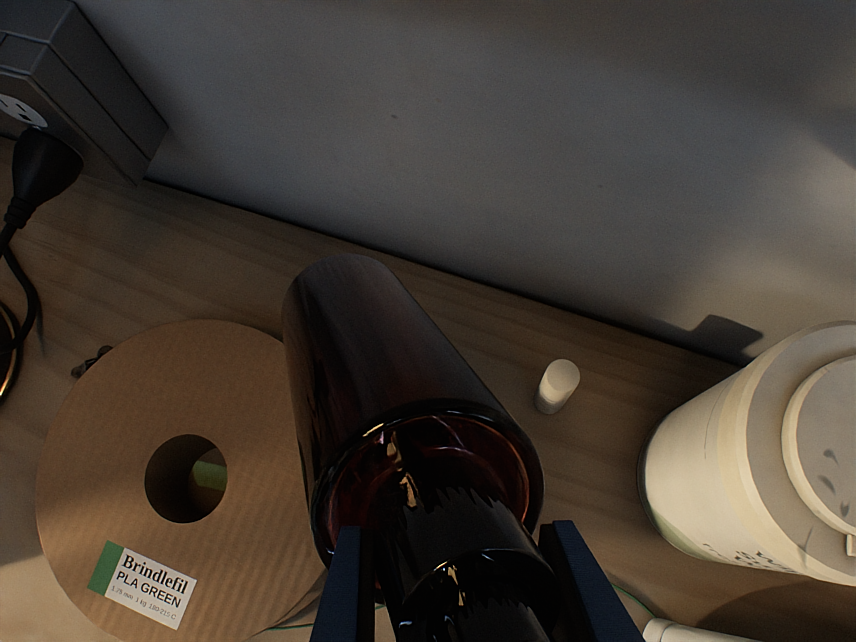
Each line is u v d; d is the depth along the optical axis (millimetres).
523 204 365
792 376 269
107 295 516
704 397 349
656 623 397
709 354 472
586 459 450
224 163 463
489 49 254
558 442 455
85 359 503
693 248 341
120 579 389
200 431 411
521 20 233
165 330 432
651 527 434
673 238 339
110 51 359
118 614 384
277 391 414
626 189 312
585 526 438
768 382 269
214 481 468
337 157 392
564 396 397
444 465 107
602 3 212
